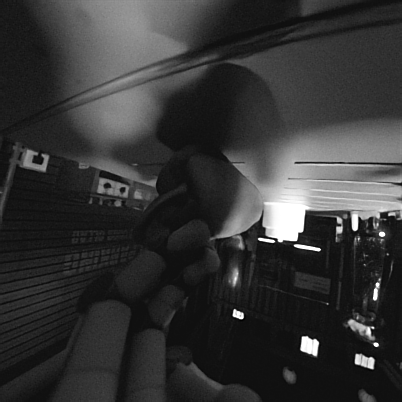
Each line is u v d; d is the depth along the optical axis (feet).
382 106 0.171
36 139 0.440
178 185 0.342
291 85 0.167
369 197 0.570
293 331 5.569
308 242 5.538
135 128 0.312
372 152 0.270
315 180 0.481
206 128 0.279
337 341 4.995
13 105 0.268
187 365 0.195
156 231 0.238
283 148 0.311
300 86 0.166
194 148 0.291
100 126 0.320
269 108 0.208
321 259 5.544
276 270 4.921
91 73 0.184
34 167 2.284
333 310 5.214
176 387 0.165
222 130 0.279
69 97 0.234
